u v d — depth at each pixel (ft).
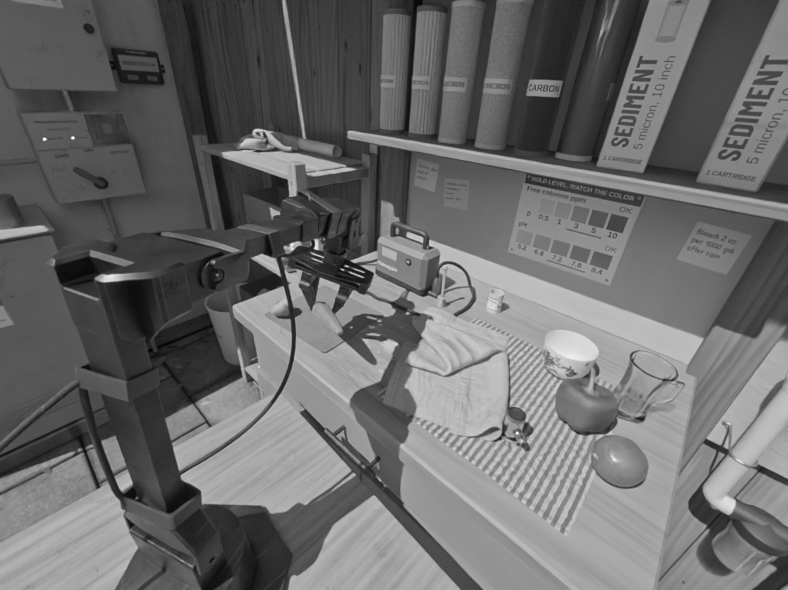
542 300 2.884
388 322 2.590
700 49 1.830
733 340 2.050
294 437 2.095
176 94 5.205
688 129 1.960
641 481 1.605
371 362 2.205
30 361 4.156
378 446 1.985
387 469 2.003
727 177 1.622
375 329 2.507
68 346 4.381
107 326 0.798
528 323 2.673
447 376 2.114
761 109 1.486
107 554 1.540
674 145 2.022
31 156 4.347
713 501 2.196
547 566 1.301
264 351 2.704
